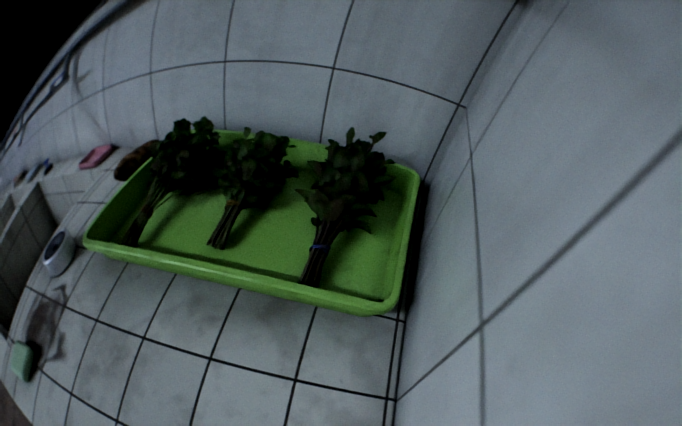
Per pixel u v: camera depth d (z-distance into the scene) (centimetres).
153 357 20.2
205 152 27.0
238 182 26.2
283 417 24.2
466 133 28.2
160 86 18.7
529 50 14.5
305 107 31.9
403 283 36.6
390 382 30.1
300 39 21.3
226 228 27.5
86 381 14.6
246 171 26.7
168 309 22.8
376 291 34.1
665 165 5.1
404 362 30.3
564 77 9.9
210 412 21.3
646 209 5.8
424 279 30.2
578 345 7.8
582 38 8.1
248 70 23.6
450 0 17.7
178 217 26.9
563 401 7.8
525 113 14.0
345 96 31.0
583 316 7.8
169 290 23.6
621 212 6.7
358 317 32.0
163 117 24.9
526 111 13.9
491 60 25.6
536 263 10.8
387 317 33.5
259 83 26.3
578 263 8.4
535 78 13.1
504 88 18.6
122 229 22.0
